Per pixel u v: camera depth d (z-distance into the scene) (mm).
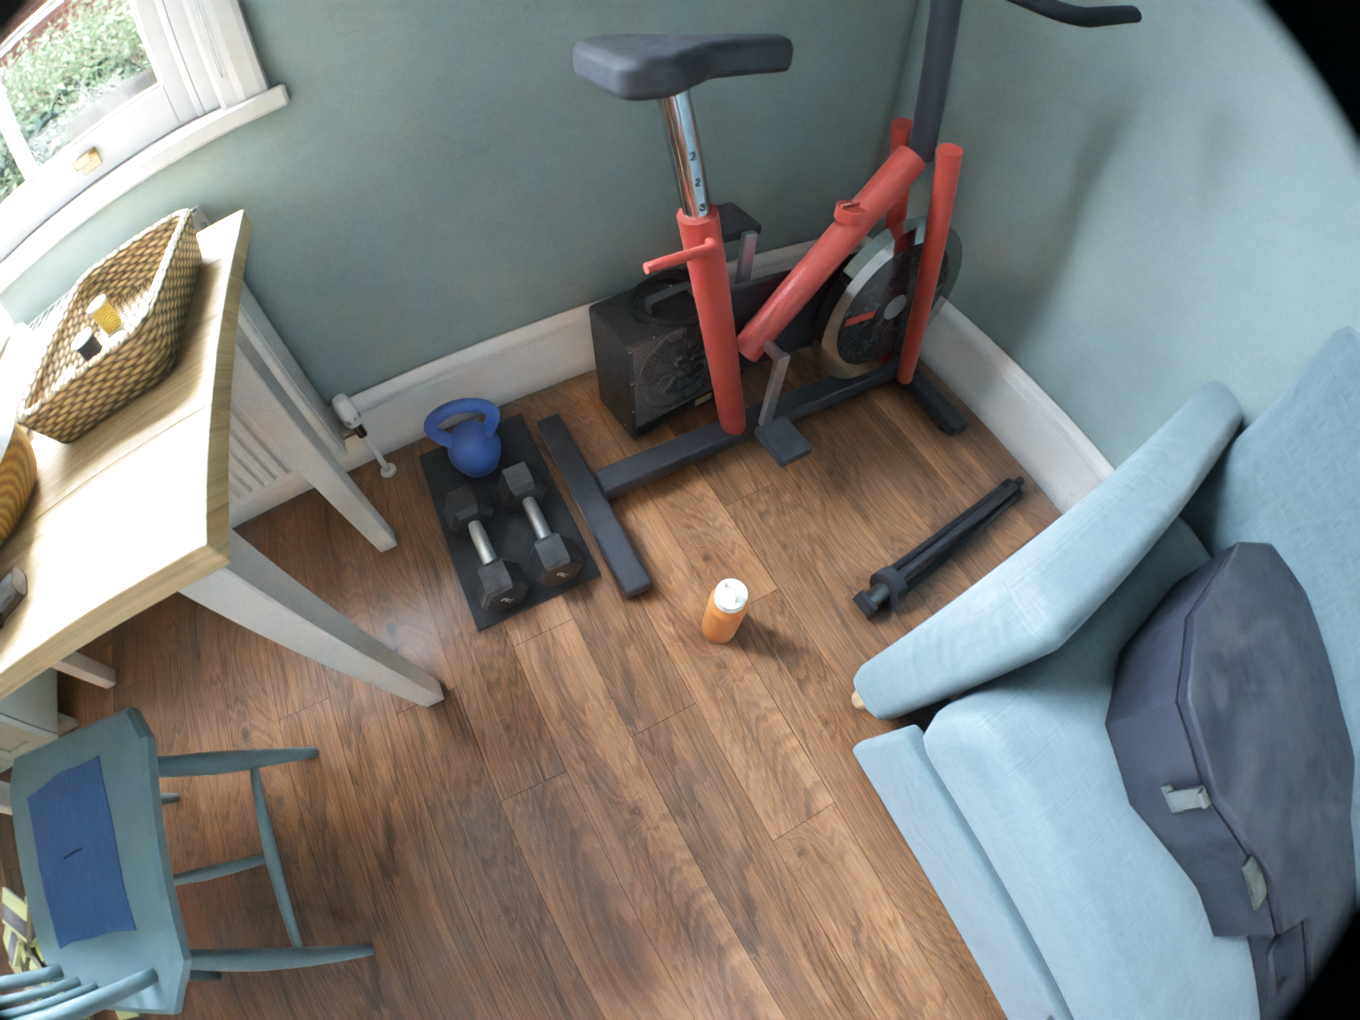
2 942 444
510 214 925
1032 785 469
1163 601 549
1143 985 313
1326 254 314
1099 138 645
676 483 1181
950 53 533
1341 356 291
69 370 314
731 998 682
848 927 732
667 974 707
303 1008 629
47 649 247
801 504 1149
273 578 486
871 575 1018
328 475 847
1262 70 238
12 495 271
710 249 658
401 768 879
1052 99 684
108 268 411
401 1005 659
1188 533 615
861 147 1129
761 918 751
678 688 956
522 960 717
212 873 606
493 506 1148
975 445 1232
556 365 1289
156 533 285
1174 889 368
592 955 725
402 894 765
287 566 1087
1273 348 501
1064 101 664
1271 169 346
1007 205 928
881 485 1172
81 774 429
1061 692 515
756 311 942
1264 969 224
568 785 871
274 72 508
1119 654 529
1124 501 473
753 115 951
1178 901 358
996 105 806
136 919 351
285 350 855
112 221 514
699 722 924
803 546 1098
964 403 1305
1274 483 465
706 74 458
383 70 598
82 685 911
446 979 692
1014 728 500
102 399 325
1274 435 448
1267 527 493
